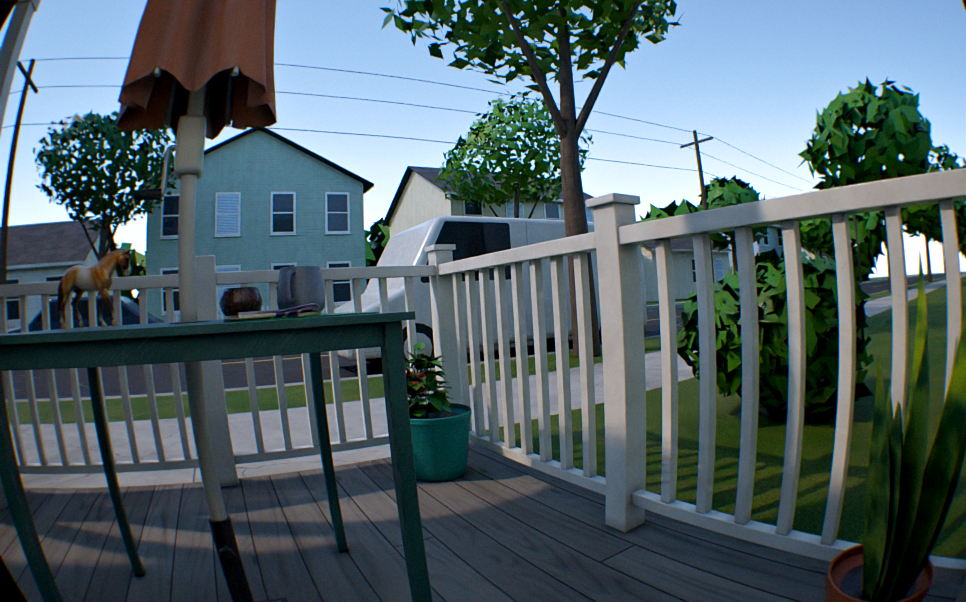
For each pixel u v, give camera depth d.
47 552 0.874
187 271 0.840
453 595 1.065
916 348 0.583
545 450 1.730
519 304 1.840
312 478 1.946
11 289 1.269
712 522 1.100
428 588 0.735
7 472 0.386
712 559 1.091
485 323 2.040
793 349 0.934
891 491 0.506
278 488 1.799
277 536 1.356
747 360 1.039
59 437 1.374
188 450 1.710
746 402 1.040
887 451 0.520
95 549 1.004
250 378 1.888
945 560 0.561
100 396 0.960
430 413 2.119
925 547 0.449
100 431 0.943
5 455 0.389
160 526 1.285
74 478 1.533
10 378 1.258
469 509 1.628
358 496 1.757
